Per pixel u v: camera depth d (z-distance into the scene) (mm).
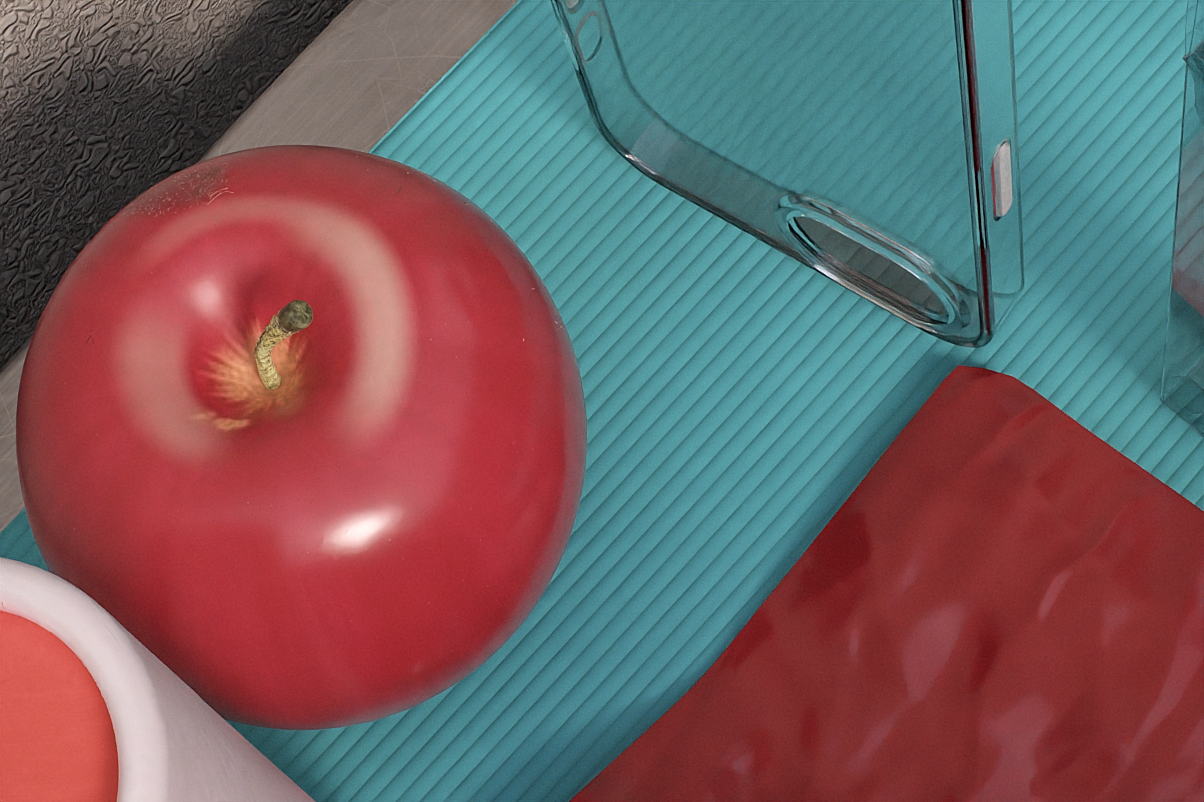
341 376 323
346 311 325
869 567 366
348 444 319
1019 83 399
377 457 319
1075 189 390
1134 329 380
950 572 361
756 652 368
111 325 328
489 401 325
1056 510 361
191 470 318
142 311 328
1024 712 353
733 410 386
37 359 333
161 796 244
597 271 399
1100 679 350
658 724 365
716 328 392
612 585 379
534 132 411
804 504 378
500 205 407
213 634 322
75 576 330
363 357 322
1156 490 361
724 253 396
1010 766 352
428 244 329
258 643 322
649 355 392
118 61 445
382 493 318
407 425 320
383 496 318
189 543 317
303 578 318
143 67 452
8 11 414
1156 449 372
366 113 423
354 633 323
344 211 330
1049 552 358
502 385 327
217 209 332
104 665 249
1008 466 365
